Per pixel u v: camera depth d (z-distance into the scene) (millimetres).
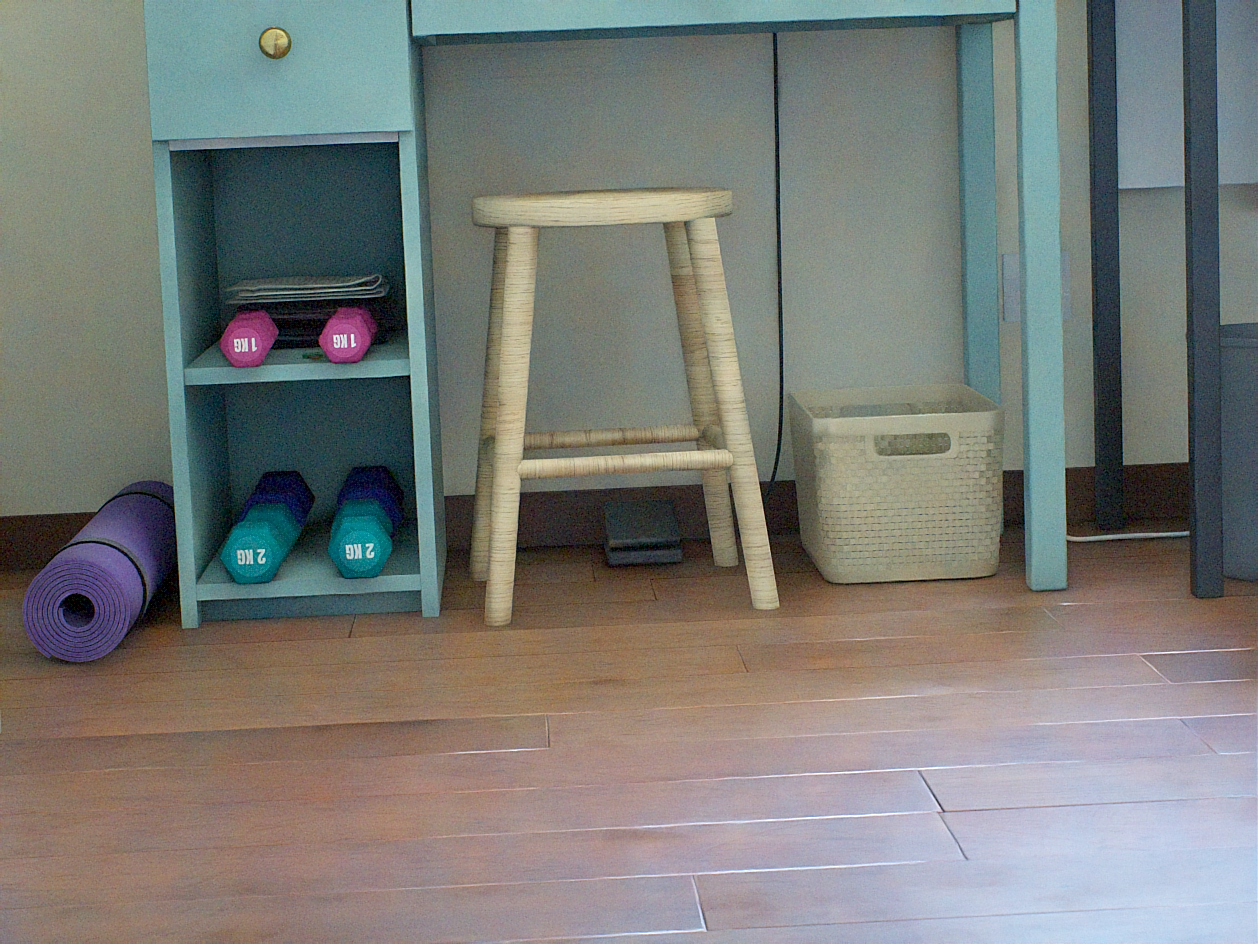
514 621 3068
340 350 3056
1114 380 3501
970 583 3190
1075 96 3530
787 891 1992
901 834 2131
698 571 3343
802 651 2840
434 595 3110
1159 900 1934
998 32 3516
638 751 2435
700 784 2310
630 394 3553
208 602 3140
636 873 2054
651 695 2661
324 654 2924
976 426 3186
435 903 1997
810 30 3443
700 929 1909
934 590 3153
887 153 3529
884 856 2072
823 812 2206
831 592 3166
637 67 3501
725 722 2536
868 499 3196
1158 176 3479
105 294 3507
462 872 2075
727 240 3534
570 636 2968
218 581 3111
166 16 2996
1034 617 2971
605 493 3562
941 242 3546
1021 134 3059
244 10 2999
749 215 3531
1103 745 2389
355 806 2284
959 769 2326
